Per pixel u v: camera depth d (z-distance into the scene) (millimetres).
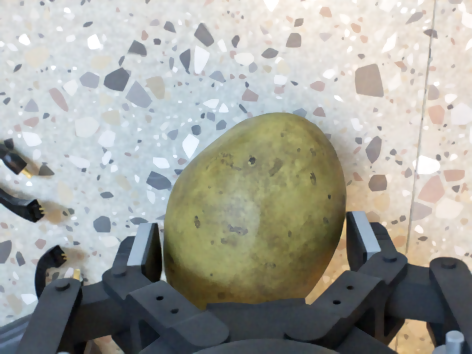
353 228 245
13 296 316
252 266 235
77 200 301
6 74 281
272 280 238
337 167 252
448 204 306
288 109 289
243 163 237
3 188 298
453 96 289
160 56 280
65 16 273
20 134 290
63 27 275
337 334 176
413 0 275
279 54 281
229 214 234
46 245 308
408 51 282
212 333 173
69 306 203
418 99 289
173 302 193
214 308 201
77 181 298
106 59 280
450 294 197
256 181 234
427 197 305
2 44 276
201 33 277
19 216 289
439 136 295
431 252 315
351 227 250
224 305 202
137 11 274
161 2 273
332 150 252
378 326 203
